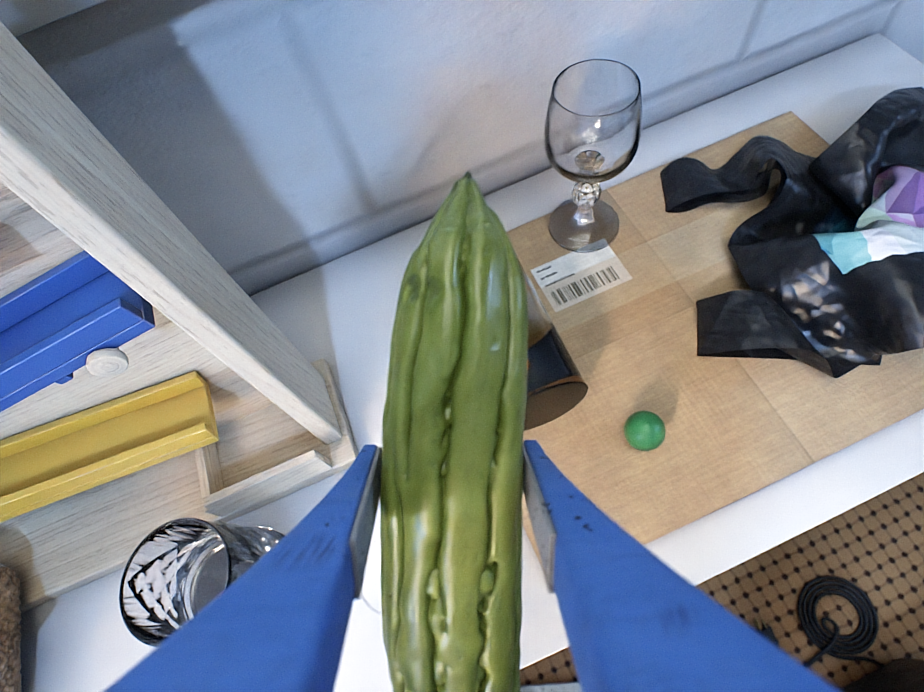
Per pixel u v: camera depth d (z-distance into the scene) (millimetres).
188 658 71
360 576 102
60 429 360
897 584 977
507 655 126
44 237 251
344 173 462
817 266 386
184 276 250
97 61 321
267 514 428
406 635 123
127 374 353
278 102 387
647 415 385
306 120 408
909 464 374
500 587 121
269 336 349
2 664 346
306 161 437
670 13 455
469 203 120
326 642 78
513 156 523
